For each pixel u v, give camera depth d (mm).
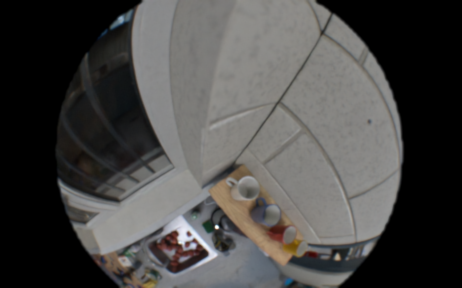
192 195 470
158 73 110
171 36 67
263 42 51
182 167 476
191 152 248
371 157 62
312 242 284
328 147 158
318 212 228
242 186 394
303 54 86
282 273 821
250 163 421
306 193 253
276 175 333
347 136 111
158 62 93
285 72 113
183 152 378
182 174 509
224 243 442
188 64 78
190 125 156
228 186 385
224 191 372
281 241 237
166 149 303
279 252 270
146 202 372
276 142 275
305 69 120
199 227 626
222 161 324
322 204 209
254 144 350
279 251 273
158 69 104
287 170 285
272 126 261
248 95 115
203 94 86
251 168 432
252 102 137
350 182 121
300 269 440
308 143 199
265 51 62
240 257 1112
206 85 76
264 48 58
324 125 149
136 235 288
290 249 240
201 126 123
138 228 282
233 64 62
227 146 233
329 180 176
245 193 382
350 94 72
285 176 301
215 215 631
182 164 451
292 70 118
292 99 181
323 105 132
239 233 654
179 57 82
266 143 306
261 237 304
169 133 248
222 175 644
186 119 159
